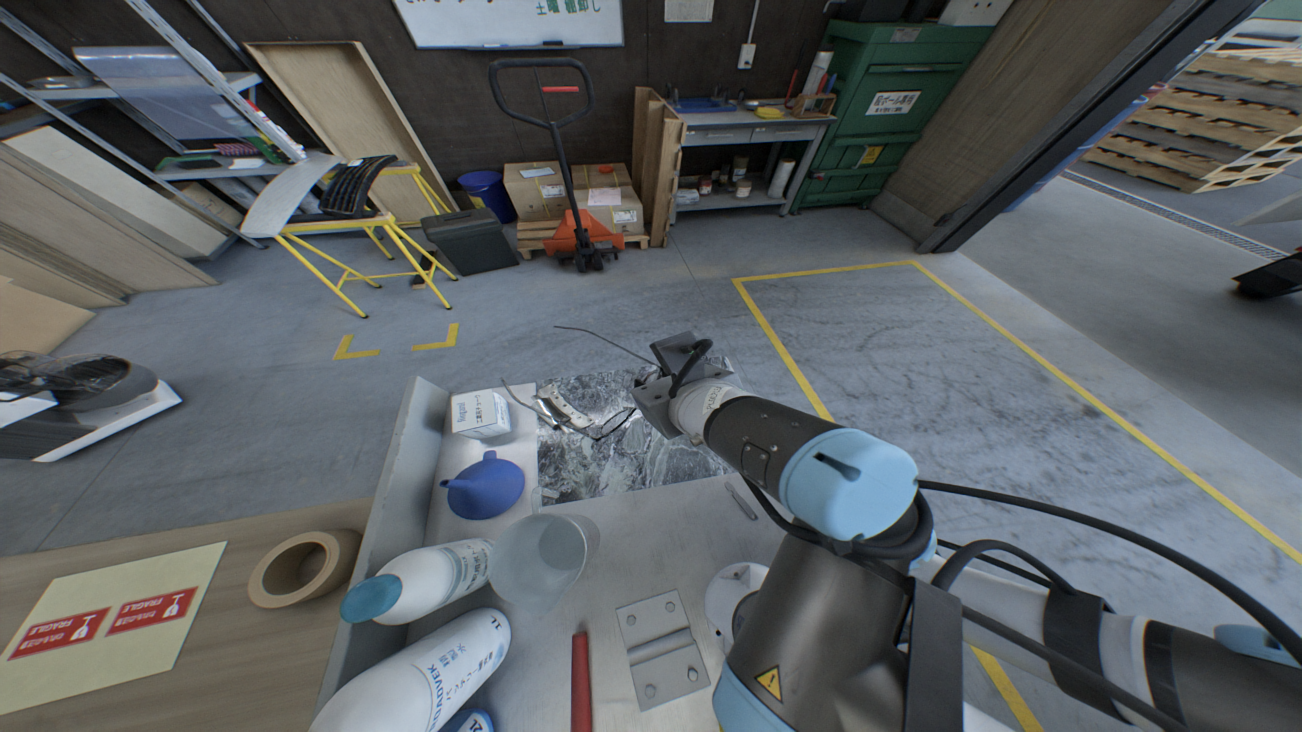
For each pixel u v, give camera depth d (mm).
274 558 447
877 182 2548
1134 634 176
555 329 1804
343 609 270
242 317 1838
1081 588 1070
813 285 2081
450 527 473
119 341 1713
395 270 2134
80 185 1563
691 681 371
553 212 2355
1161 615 1027
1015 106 1729
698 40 1891
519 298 1969
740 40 1923
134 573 470
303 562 482
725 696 150
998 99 1789
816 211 2717
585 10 1694
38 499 1211
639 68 1965
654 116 1852
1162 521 1204
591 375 651
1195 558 1129
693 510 492
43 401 1162
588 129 2227
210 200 2122
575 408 602
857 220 2627
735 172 2533
